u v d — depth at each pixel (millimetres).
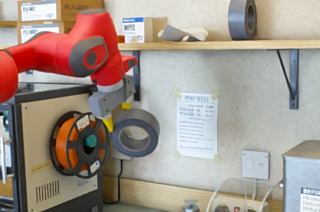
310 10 1430
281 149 1528
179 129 1699
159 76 1717
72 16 1662
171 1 1656
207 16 1597
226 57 1582
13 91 988
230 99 1593
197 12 1613
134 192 1809
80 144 1488
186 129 1686
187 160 1703
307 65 1455
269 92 1524
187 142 1691
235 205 1464
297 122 1491
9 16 2049
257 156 1558
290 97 1485
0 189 1604
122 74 1249
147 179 1798
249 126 1572
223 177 1641
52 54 1142
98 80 1235
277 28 1486
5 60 971
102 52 1162
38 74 2006
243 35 1412
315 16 1425
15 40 2048
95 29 1159
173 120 1711
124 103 1342
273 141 1537
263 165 1551
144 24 1591
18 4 1724
